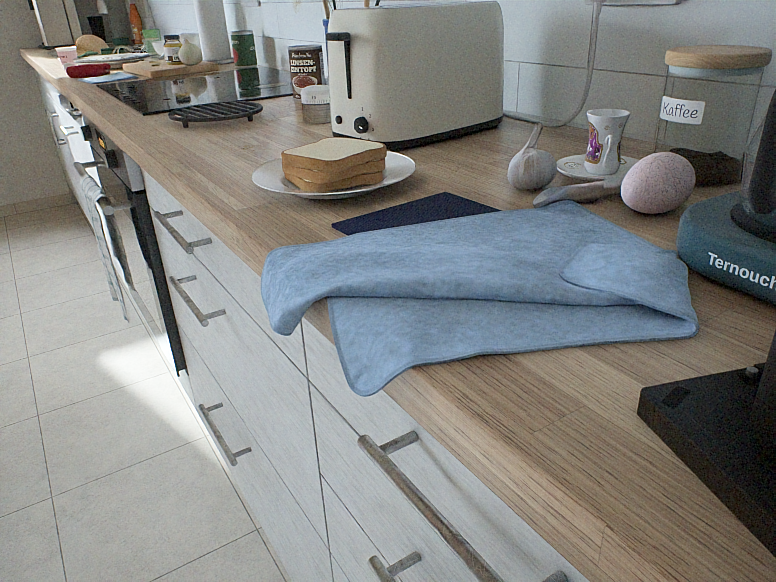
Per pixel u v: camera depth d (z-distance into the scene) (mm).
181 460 1624
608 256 464
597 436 313
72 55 2207
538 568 388
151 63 2005
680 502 272
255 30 1985
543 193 646
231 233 645
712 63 610
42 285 2673
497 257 484
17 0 3234
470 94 914
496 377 364
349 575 768
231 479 1552
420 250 509
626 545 253
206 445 1674
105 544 1383
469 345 391
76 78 1896
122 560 1342
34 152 3534
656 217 592
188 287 1169
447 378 365
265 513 1140
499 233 555
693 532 257
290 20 1746
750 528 255
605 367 368
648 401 314
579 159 761
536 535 380
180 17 2659
